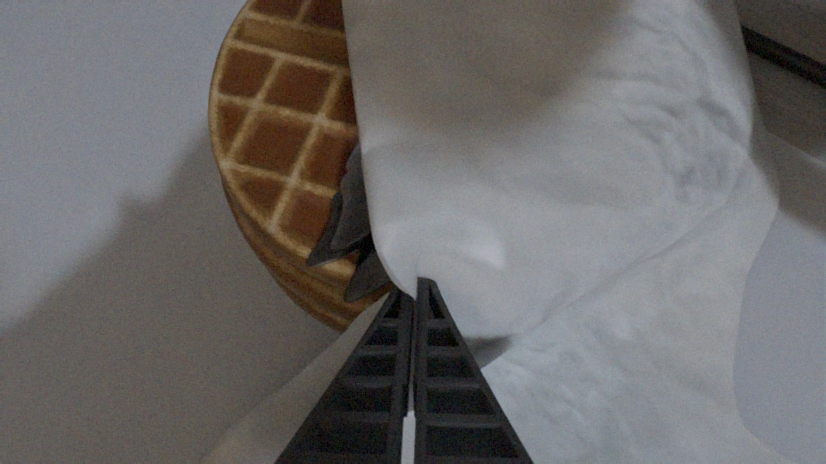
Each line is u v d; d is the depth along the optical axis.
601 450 0.249
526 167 0.167
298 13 0.219
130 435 0.274
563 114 0.178
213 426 0.272
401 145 0.156
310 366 0.178
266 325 0.288
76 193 0.328
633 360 0.263
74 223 0.321
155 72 0.357
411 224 0.150
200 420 0.273
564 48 0.186
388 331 0.150
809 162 0.294
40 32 0.379
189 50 0.361
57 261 0.313
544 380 0.263
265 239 0.190
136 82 0.355
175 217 0.316
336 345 0.171
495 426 0.119
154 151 0.334
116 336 0.293
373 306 0.168
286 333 0.286
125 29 0.373
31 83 0.363
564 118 0.178
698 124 0.199
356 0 0.187
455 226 0.155
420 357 0.137
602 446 0.250
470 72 0.175
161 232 0.314
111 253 0.312
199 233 0.311
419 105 0.163
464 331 0.172
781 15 0.337
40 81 0.363
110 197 0.325
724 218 0.243
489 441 0.122
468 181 0.157
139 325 0.294
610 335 0.267
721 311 0.268
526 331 0.182
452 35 0.180
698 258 0.265
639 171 0.179
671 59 0.194
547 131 0.174
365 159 0.159
